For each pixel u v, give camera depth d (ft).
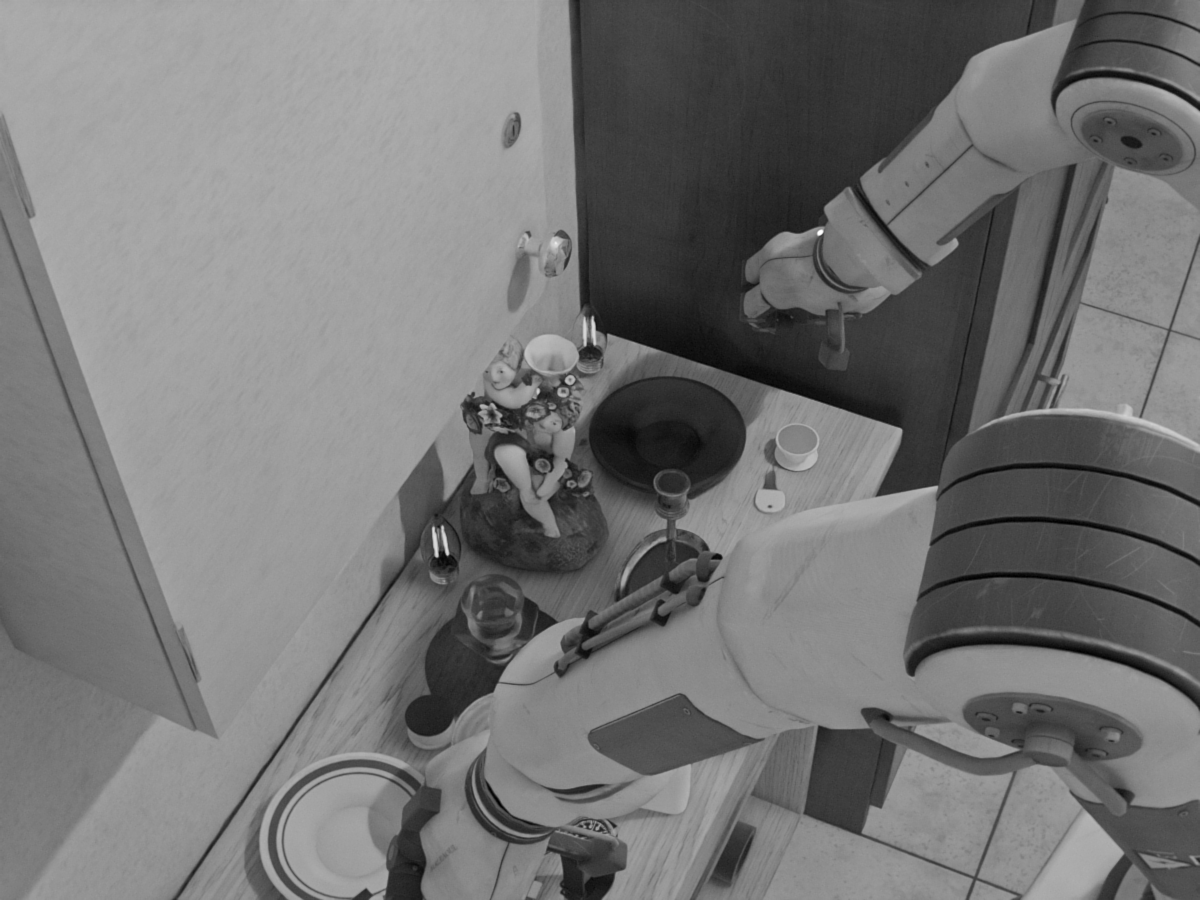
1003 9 4.028
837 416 5.133
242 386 2.712
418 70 2.912
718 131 4.734
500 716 2.735
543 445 4.545
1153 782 1.816
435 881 2.988
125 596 2.754
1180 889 2.183
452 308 3.384
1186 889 2.176
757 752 4.833
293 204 2.672
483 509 4.689
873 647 1.819
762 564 1.972
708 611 2.052
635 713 2.308
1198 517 1.637
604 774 2.577
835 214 3.975
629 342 5.367
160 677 2.937
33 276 2.169
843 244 4.064
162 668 2.903
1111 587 1.587
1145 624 1.572
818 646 1.880
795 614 1.895
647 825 4.214
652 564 4.757
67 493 2.576
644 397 5.123
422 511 4.879
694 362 5.302
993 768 1.731
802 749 6.476
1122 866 3.288
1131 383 8.957
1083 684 1.585
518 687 2.751
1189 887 2.162
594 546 4.748
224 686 2.990
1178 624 1.586
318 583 3.219
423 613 4.673
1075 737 1.695
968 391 5.027
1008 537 1.644
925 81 4.289
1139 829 1.976
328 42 2.603
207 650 2.888
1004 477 1.684
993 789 7.327
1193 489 1.645
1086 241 7.425
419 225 3.121
